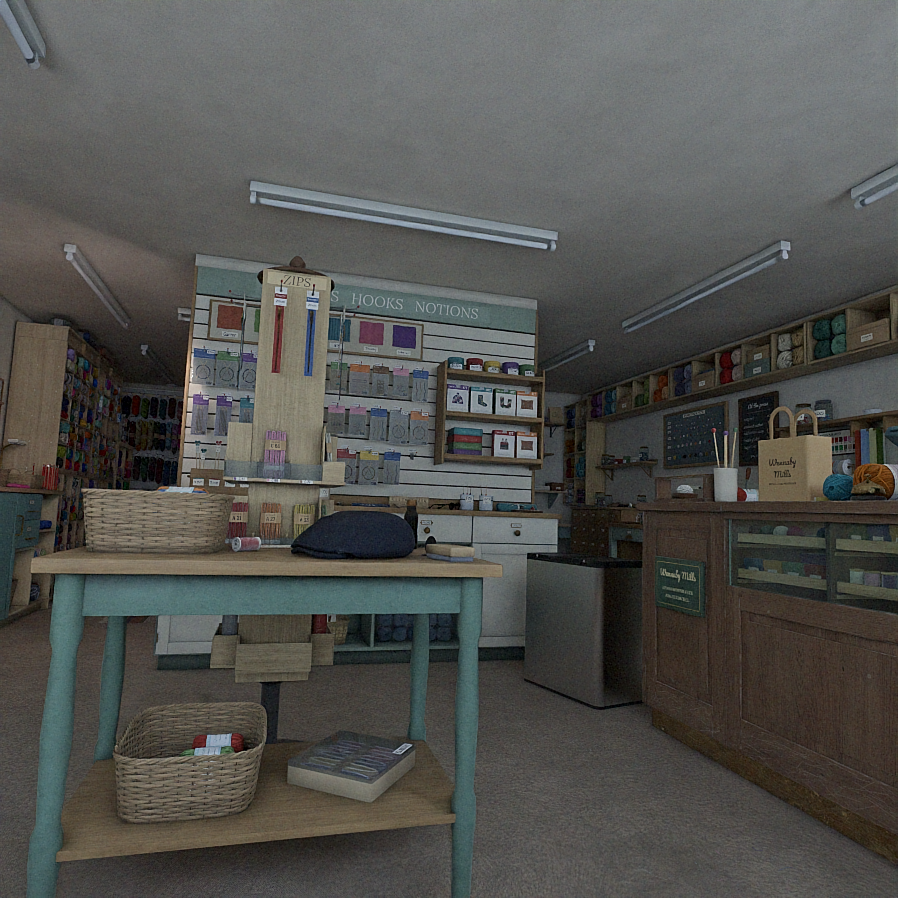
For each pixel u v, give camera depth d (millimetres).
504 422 4087
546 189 2863
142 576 1211
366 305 3977
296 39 2000
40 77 2226
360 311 3963
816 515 1858
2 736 2231
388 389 3975
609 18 1869
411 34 1961
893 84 2103
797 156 2534
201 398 3598
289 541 2007
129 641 3801
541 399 4063
